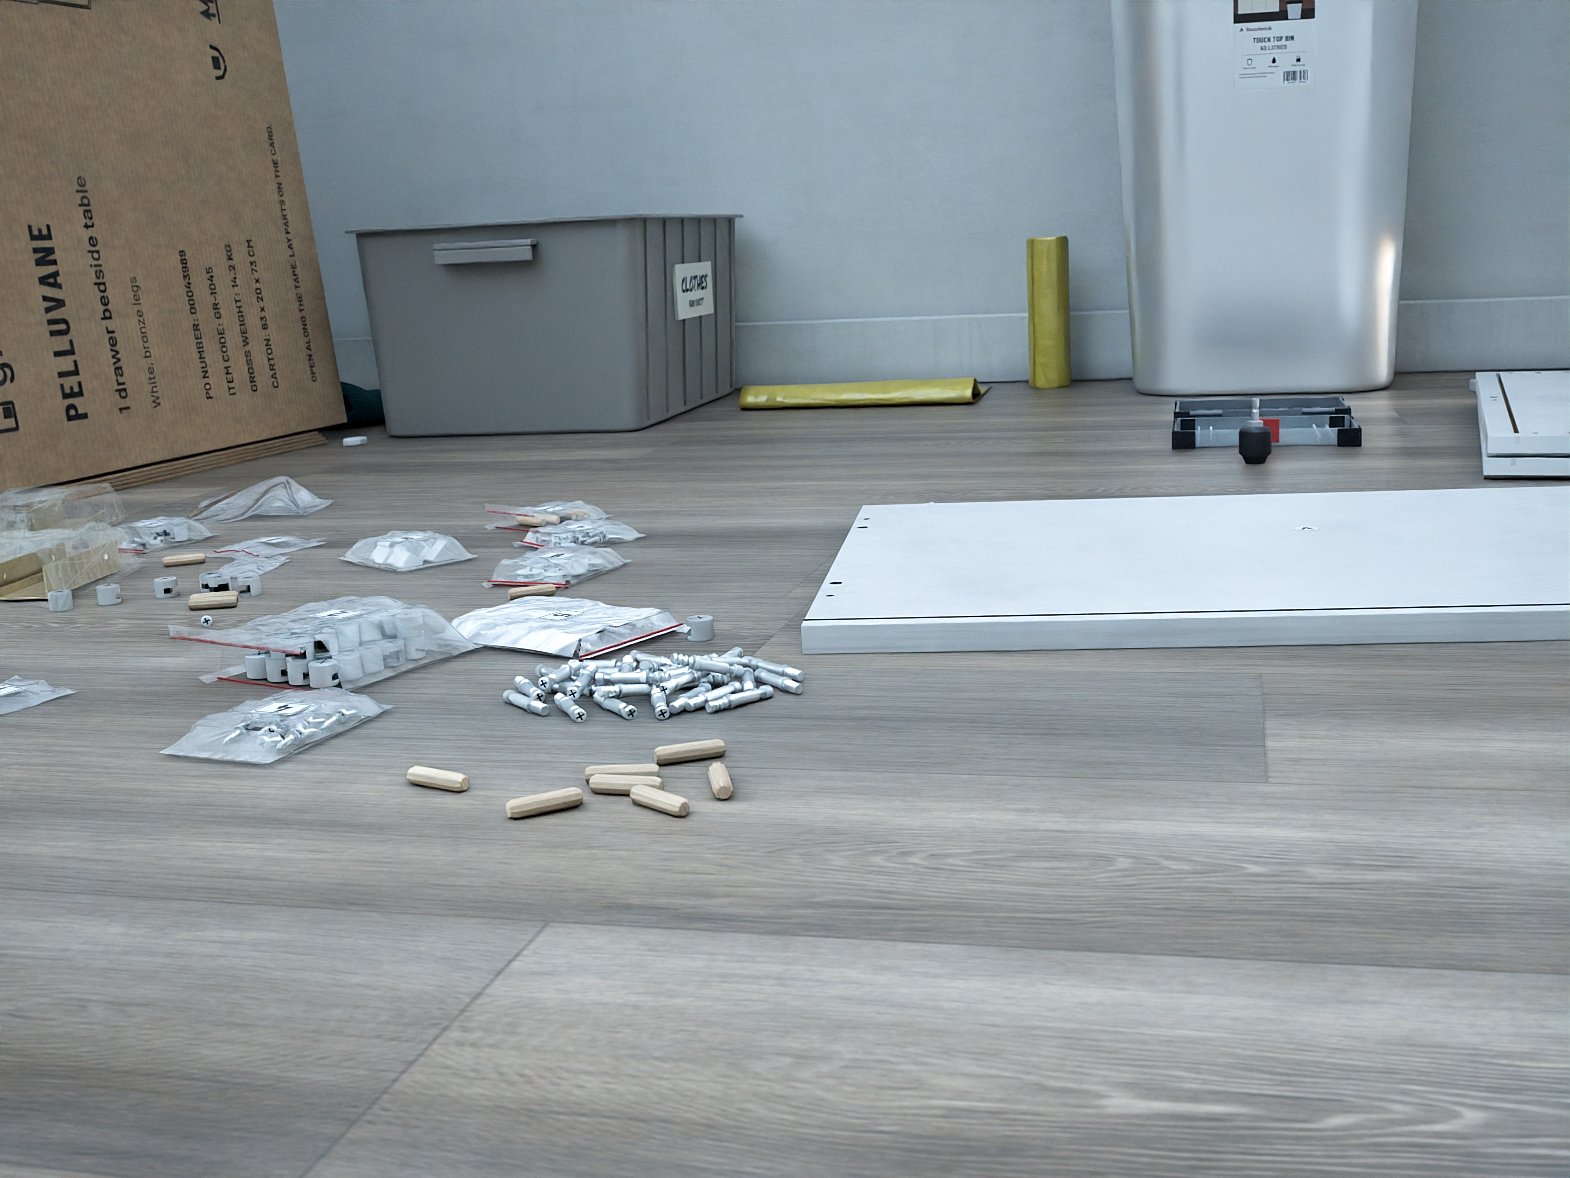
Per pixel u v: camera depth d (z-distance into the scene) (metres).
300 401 2.011
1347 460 1.503
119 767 0.754
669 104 2.455
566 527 1.270
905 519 1.209
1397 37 1.968
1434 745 0.696
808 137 2.417
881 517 1.222
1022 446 1.703
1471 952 0.501
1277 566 0.986
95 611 1.104
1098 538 1.101
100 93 1.726
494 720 0.802
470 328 2.011
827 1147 0.412
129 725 0.823
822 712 0.789
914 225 2.406
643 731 0.772
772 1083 0.445
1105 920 0.538
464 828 0.653
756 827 0.639
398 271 2.011
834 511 1.359
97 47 1.726
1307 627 0.866
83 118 1.701
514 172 2.532
